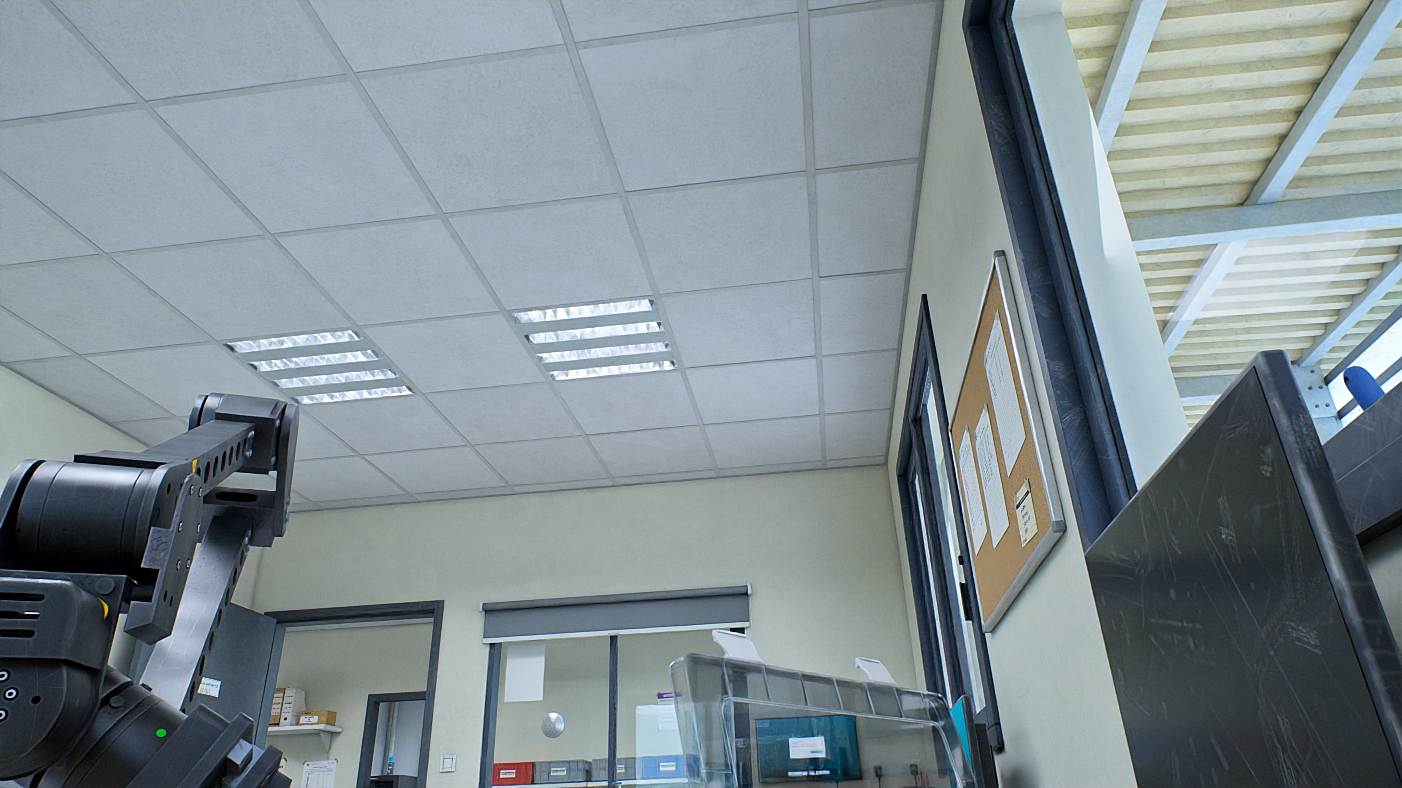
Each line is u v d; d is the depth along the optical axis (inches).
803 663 179.37
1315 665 22.33
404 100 96.22
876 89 97.06
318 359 147.86
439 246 119.73
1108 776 57.12
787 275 128.59
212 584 29.03
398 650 315.16
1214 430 26.66
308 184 107.79
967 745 81.47
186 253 119.30
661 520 197.12
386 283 127.10
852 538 189.36
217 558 30.16
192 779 14.99
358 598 198.84
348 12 85.92
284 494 32.52
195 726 15.74
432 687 187.16
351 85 94.12
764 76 94.87
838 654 179.21
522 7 86.06
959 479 99.81
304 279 125.60
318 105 96.47
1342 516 21.62
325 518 208.90
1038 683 73.79
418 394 158.20
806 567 187.96
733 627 183.51
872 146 105.09
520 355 147.02
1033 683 75.58
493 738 184.62
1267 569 24.28
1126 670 36.44
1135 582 34.48
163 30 87.11
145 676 25.20
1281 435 22.98
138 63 90.62
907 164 108.16
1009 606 82.37
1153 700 33.72
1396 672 19.98
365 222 114.65
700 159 106.13
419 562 200.66
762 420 172.83
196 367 147.11
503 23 87.65
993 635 91.40
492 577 196.67
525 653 191.87
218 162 103.87
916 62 93.84
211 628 27.54
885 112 100.20
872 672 23.84
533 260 123.31
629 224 116.65
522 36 89.14
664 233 118.76
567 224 116.39
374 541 204.51
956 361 98.27
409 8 85.74
